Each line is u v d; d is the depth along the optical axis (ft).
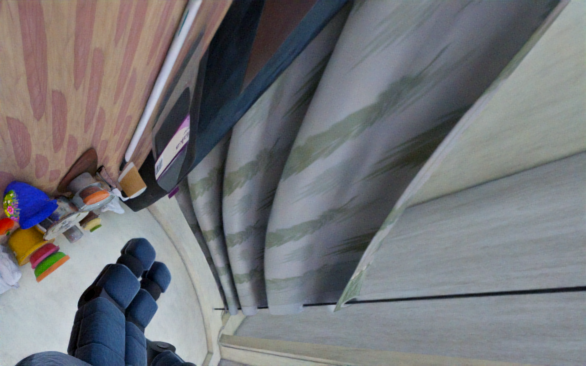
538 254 4.806
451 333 4.117
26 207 0.808
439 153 2.107
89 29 0.690
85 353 0.189
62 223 1.516
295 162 2.235
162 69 1.080
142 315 0.277
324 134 2.140
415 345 4.065
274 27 1.168
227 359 4.809
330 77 2.075
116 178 1.625
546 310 4.144
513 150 6.369
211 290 4.160
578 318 4.010
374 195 2.387
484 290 4.534
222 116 1.870
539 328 3.993
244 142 2.280
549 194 5.710
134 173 1.545
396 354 3.369
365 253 2.438
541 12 1.982
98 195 1.170
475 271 4.836
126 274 0.244
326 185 2.264
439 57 2.087
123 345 0.220
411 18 1.957
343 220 2.493
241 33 1.734
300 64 2.218
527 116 6.183
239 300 3.492
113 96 0.895
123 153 1.296
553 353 3.772
